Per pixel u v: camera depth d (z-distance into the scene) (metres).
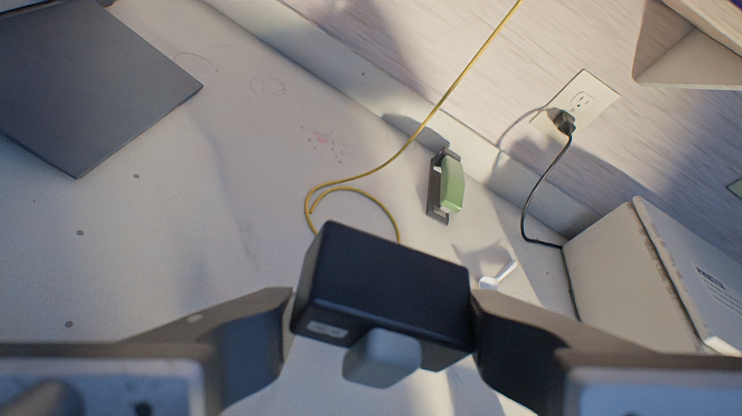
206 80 0.604
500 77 0.724
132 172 0.441
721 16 0.402
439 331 0.116
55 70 0.446
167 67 0.553
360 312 0.109
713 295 0.582
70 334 0.321
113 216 0.399
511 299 0.123
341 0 0.705
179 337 0.095
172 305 0.373
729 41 0.429
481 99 0.754
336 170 0.623
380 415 0.407
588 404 0.058
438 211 0.677
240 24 0.752
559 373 0.065
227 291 0.409
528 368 0.104
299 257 0.481
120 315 0.347
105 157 0.427
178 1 0.702
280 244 0.479
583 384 0.059
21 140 0.383
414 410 0.429
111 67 0.495
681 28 0.626
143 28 0.608
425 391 0.451
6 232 0.345
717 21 0.405
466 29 0.690
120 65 0.505
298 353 0.405
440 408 0.447
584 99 0.710
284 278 0.452
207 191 0.475
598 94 0.702
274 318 0.115
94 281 0.354
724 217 0.789
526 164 0.811
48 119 0.411
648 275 0.614
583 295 0.702
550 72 0.701
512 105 0.748
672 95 0.683
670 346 0.531
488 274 0.650
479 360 0.117
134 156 0.456
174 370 0.061
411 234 0.616
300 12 0.732
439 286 0.126
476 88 0.744
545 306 0.673
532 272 0.720
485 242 0.705
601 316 0.647
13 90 0.406
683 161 0.743
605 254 0.709
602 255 0.713
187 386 0.060
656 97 0.690
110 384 0.061
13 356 0.066
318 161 0.615
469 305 0.126
